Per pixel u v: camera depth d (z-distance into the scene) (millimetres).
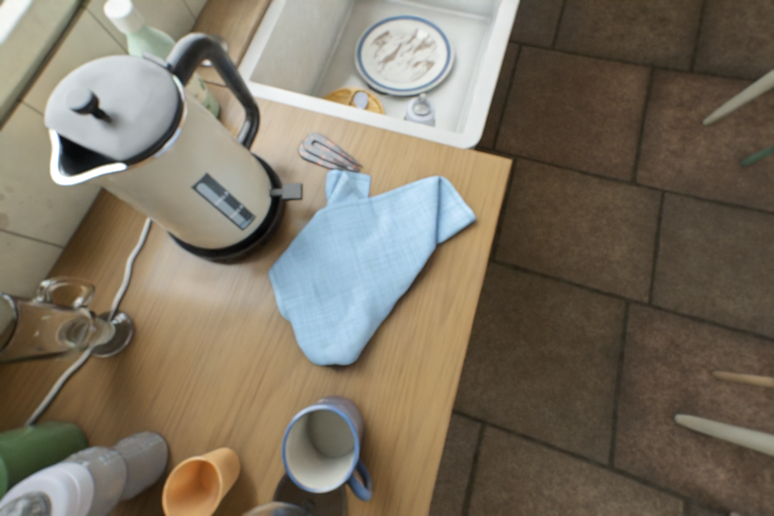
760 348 1278
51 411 443
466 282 467
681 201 1440
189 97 323
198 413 434
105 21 474
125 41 504
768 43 1625
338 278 456
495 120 1584
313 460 384
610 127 1549
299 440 382
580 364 1282
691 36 1658
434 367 438
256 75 606
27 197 443
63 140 310
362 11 918
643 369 1270
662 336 1299
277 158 531
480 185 505
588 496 1168
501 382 1274
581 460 1199
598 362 1281
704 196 1443
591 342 1302
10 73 398
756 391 1241
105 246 502
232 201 397
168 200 343
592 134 1544
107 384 449
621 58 1647
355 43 890
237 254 467
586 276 1370
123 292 479
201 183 348
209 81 578
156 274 487
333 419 420
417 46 873
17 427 440
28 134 427
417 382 434
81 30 451
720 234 1396
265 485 409
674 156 1496
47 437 395
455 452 1217
